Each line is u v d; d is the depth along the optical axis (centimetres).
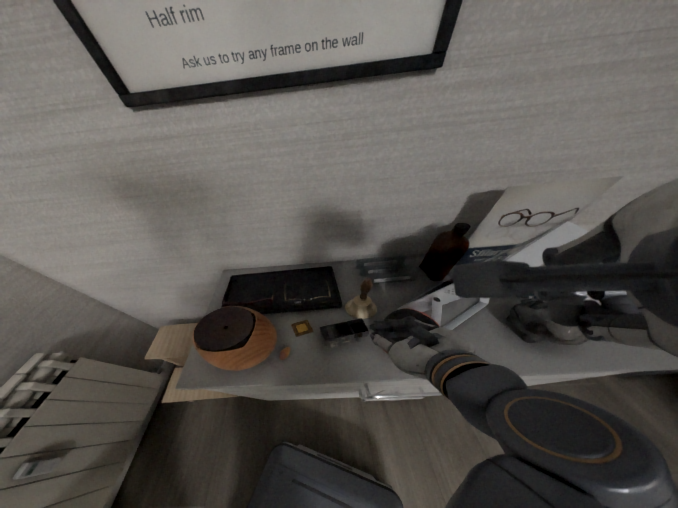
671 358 39.9
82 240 60.9
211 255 68.1
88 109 35.2
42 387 63.8
